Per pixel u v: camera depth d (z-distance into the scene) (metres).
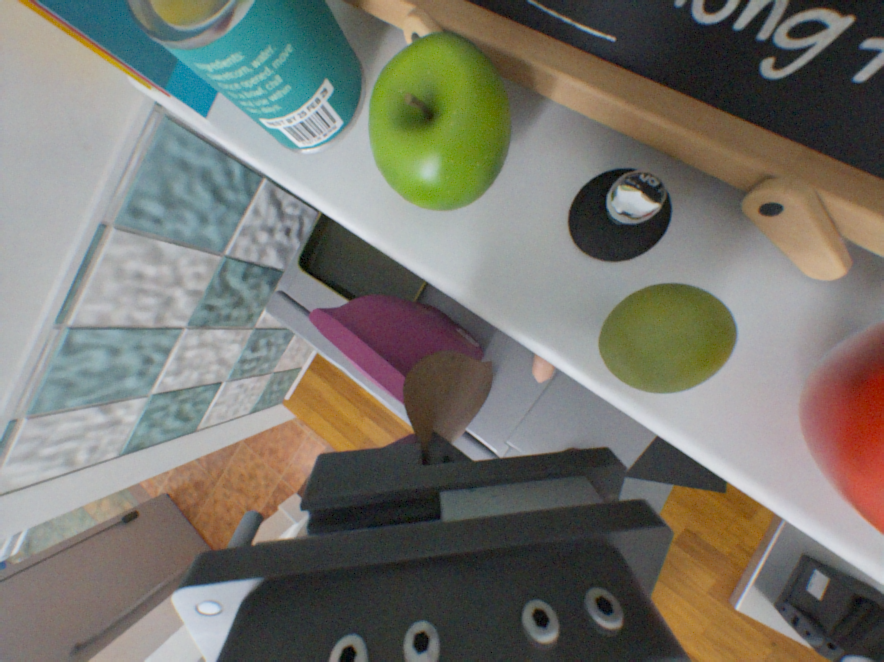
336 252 0.362
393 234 0.166
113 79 0.210
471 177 0.113
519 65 0.123
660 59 0.105
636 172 0.115
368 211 0.169
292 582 0.060
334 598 0.058
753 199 0.105
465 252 0.156
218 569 0.061
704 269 0.132
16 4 0.167
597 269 0.142
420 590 0.059
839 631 0.384
